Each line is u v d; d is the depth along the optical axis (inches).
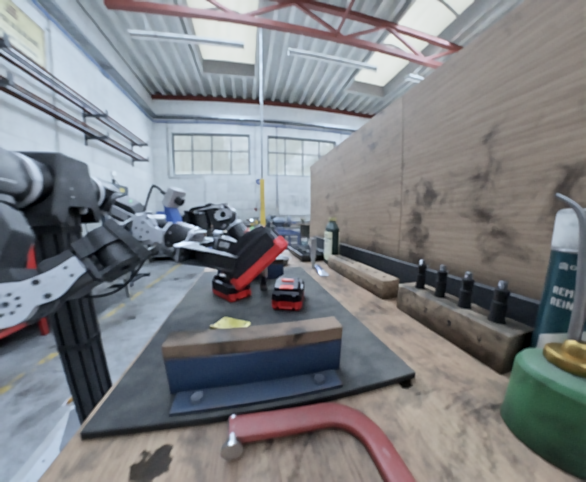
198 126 194.47
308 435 7.47
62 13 77.87
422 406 8.45
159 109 183.91
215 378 9.14
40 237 14.07
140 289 109.89
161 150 190.38
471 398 8.60
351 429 7.36
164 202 12.83
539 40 10.43
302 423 7.44
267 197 220.57
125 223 12.77
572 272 7.60
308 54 102.38
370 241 31.27
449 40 119.21
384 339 13.96
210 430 7.62
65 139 90.06
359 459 6.52
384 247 27.85
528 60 11.06
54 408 36.45
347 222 38.65
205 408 8.02
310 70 160.94
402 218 24.06
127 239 12.02
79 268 10.06
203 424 7.87
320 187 52.14
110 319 74.78
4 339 57.86
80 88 97.52
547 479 5.40
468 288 12.65
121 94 134.12
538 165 11.19
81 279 10.16
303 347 9.89
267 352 9.51
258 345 9.35
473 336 11.35
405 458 6.43
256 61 144.72
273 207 223.55
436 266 19.38
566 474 5.45
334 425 7.60
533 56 10.80
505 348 9.60
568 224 7.74
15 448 28.73
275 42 131.33
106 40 114.87
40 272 14.15
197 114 192.40
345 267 29.19
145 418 7.55
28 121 72.06
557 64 9.85
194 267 163.49
